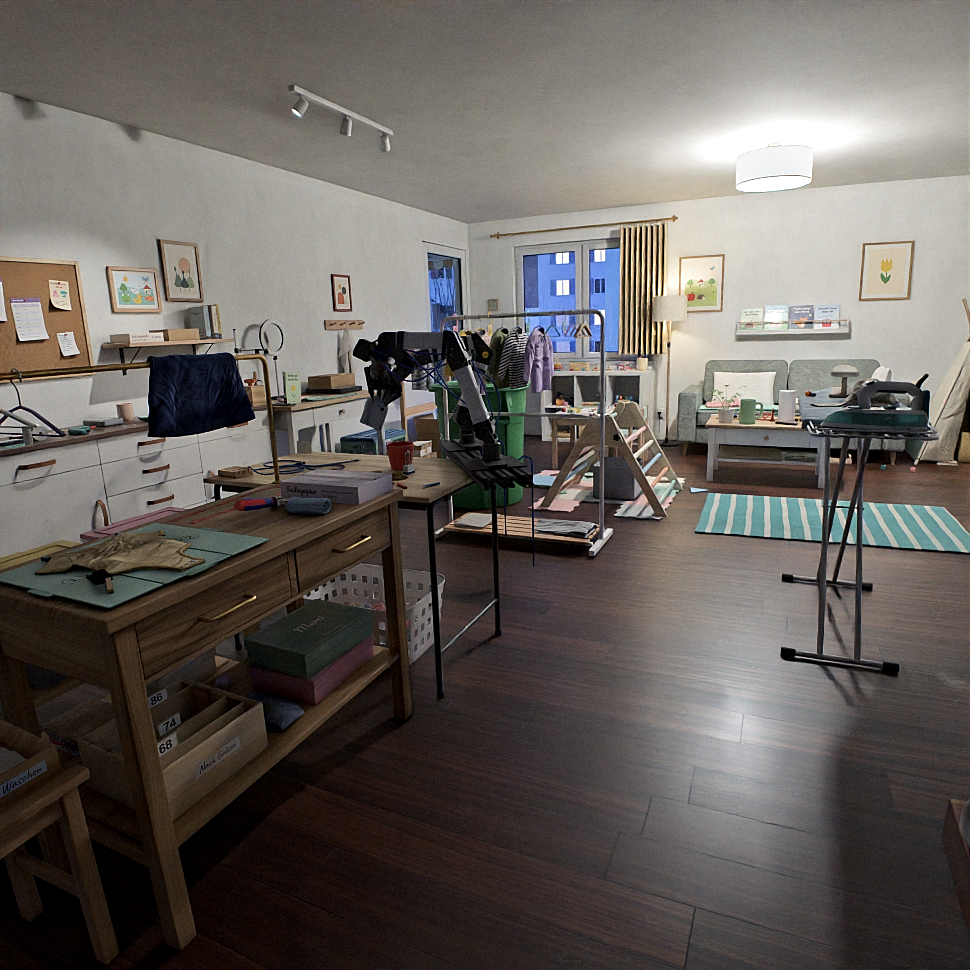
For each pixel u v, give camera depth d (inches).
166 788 51.27
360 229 218.76
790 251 239.29
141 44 100.37
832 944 48.69
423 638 97.95
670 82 127.00
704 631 102.01
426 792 68.29
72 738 67.92
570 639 101.31
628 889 55.06
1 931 51.87
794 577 119.86
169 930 50.12
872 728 75.37
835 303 236.88
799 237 236.95
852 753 71.15
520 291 289.33
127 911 54.04
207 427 71.03
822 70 121.23
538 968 48.23
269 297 182.29
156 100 124.77
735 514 163.04
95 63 105.96
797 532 146.99
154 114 132.48
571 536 141.88
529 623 107.44
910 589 113.93
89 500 118.54
